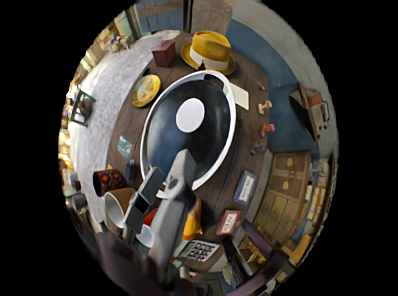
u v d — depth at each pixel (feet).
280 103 1.486
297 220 1.248
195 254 0.745
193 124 0.475
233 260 1.438
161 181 0.267
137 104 0.795
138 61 3.532
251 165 0.952
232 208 0.900
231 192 0.906
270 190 3.494
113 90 3.240
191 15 0.556
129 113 0.809
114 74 3.221
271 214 2.741
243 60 1.066
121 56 3.290
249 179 0.883
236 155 0.932
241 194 0.864
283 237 1.357
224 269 3.216
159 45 0.611
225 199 0.895
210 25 0.724
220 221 0.863
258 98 1.032
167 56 0.725
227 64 0.931
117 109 3.291
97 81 2.792
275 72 0.933
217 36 0.664
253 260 2.231
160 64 0.833
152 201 0.201
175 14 0.492
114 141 0.766
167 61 0.791
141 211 0.168
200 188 0.870
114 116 3.260
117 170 0.737
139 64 3.546
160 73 0.876
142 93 0.830
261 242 1.216
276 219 2.294
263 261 1.736
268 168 4.166
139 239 0.433
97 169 2.877
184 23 0.760
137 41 3.527
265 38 0.458
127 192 0.628
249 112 0.988
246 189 0.874
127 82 3.410
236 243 3.724
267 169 4.152
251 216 3.905
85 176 2.443
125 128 0.796
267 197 3.514
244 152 0.947
